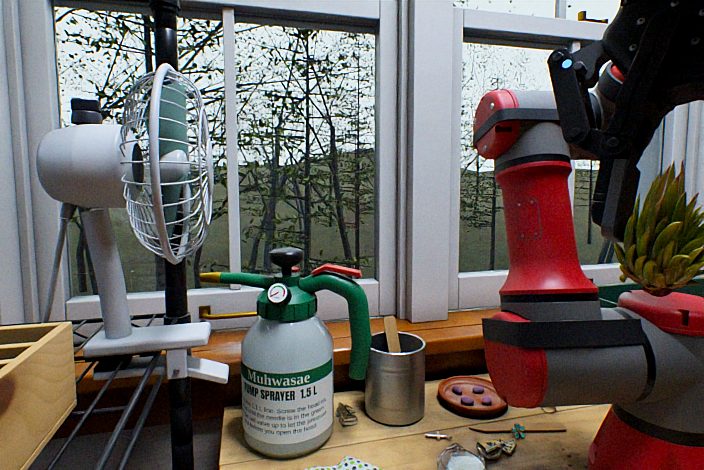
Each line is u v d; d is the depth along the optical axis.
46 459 0.570
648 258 0.181
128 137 0.361
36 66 0.593
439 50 0.693
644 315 0.390
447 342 0.651
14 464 0.213
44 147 0.334
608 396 0.368
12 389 0.213
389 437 0.520
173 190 0.373
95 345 0.363
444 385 0.630
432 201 0.712
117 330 0.375
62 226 0.365
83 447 0.581
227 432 0.531
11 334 0.274
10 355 0.253
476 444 0.490
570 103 0.216
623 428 0.412
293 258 0.495
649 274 0.180
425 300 0.724
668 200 0.169
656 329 0.378
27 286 0.597
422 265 0.717
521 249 0.406
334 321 0.752
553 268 0.386
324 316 0.729
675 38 0.186
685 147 0.895
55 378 0.261
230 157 0.674
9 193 0.569
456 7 0.742
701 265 0.162
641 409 0.395
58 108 0.622
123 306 0.379
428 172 0.706
